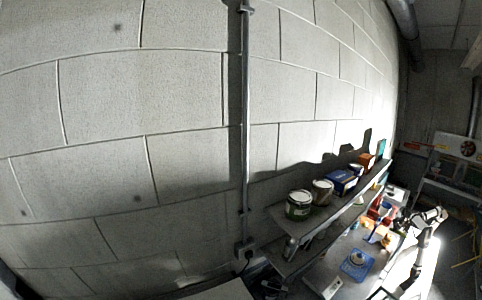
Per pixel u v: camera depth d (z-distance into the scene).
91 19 0.207
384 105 1.241
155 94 0.342
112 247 0.357
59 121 0.232
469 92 1.132
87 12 0.195
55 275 0.240
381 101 1.157
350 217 0.847
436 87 1.770
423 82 2.012
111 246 0.355
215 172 0.479
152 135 0.364
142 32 0.282
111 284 0.367
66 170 0.260
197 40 0.352
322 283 0.723
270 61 0.472
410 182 2.541
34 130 0.195
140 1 0.250
